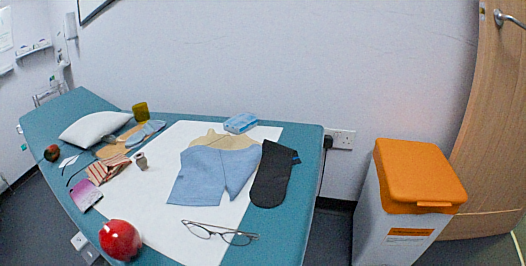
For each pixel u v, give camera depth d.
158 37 0.825
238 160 0.463
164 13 0.751
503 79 0.257
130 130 0.746
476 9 0.292
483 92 0.314
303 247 0.287
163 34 0.807
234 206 0.370
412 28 0.457
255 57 0.719
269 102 0.789
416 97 0.553
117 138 0.650
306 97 0.723
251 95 0.803
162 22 0.777
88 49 1.089
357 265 0.592
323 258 0.716
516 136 0.274
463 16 0.337
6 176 0.906
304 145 0.546
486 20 0.221
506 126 0.296
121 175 0.473
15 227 0.635
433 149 0.517
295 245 0.284
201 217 0.348
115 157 0.514
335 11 0.538
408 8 0.431
